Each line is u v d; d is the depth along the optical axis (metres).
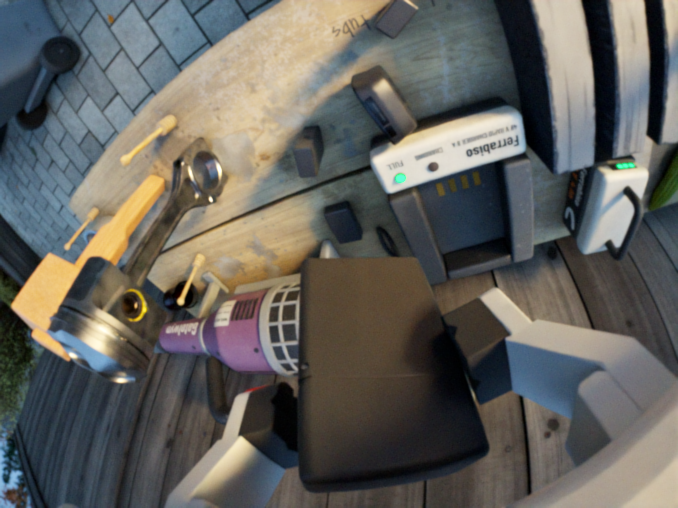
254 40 0.243
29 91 0.581
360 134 0.324
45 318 0.184
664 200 0.261
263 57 0.259
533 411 0.292
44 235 1.585
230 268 0.540
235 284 0.580
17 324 2.117
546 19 0.134
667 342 0.215
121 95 0.831
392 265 0.084
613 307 0.307
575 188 0.304
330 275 0.079
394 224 0.424
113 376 0.176
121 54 0.698
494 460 0.275
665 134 0.157
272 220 0.439
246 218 0.441
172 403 0.595
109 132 0.957
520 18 0.156
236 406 0.064
